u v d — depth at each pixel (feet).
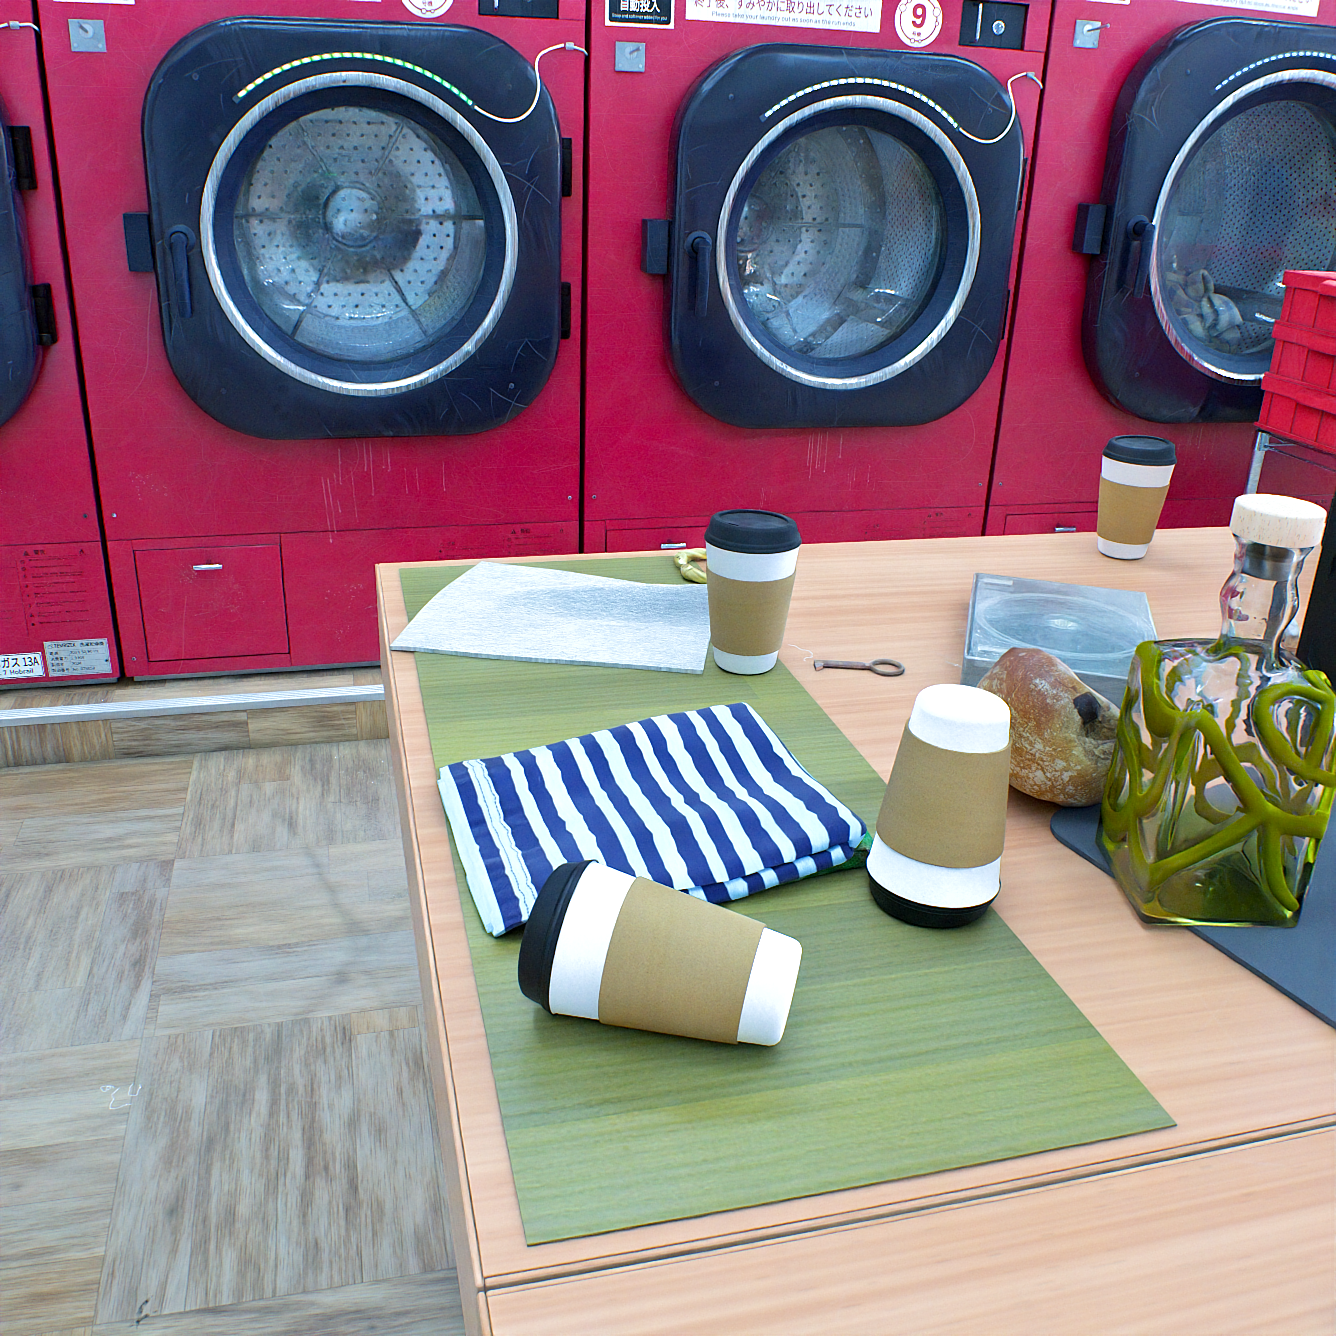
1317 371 8.028
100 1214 4.487
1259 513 1.791
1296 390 8.202
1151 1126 1.567
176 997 5.644
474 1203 1.425
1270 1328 1.296
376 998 5.702
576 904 1.637
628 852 2.022
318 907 6.348
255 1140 4.864
